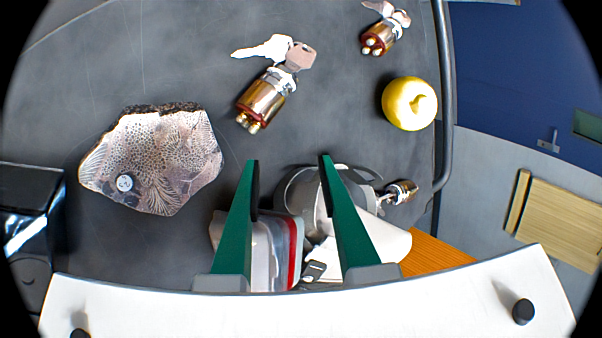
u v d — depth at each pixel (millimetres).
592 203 1032
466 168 2013
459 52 1450
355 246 84
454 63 1524
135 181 181
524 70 1132
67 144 146
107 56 147
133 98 172
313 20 241
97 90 151
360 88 306
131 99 171
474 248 2277
